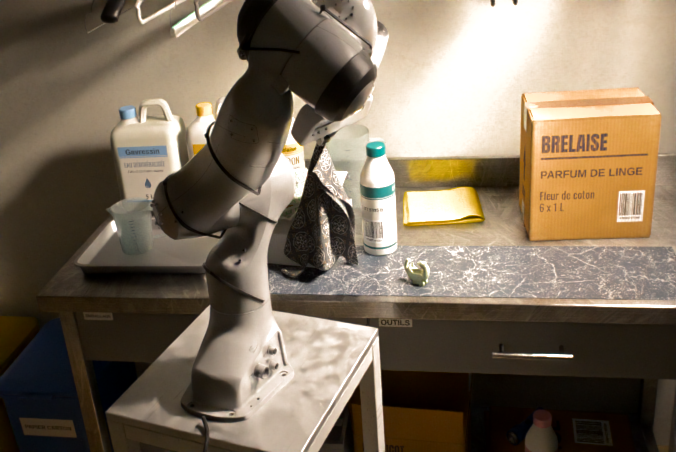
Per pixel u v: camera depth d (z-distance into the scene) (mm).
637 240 1908
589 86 2130
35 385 2328
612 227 1914
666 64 2075
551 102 1926
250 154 1180
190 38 2266
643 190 1870
